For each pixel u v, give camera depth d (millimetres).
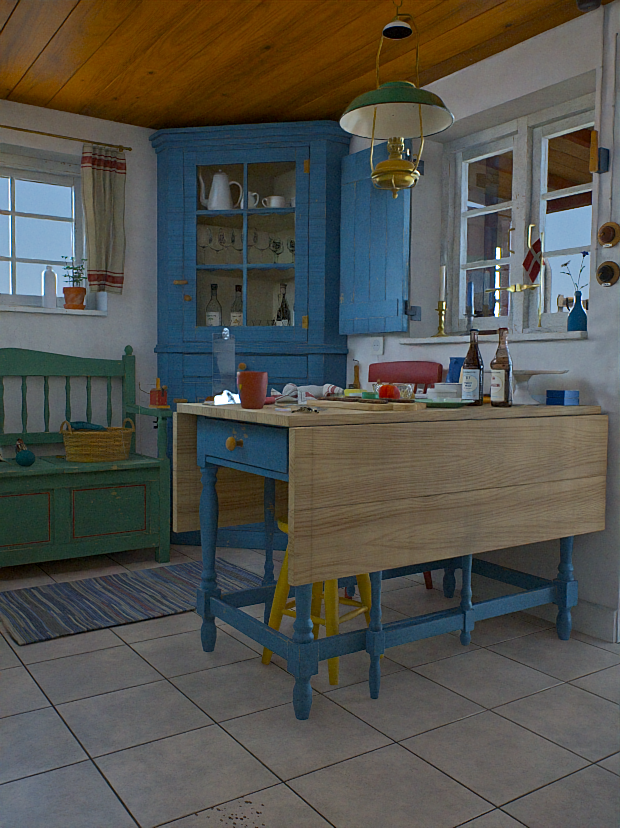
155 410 3210
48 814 1414
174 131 3428
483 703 1904
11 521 2883
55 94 3142
